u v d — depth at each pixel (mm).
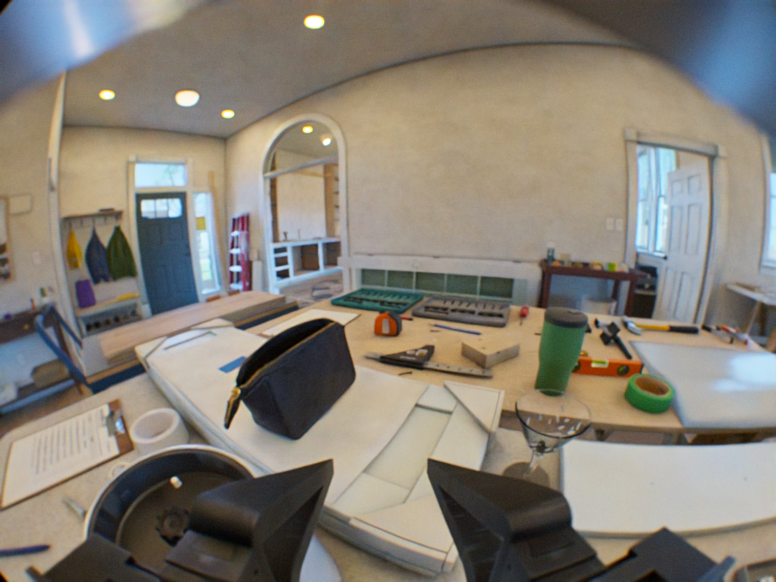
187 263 3641
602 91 1527
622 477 231
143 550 64
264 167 3500
